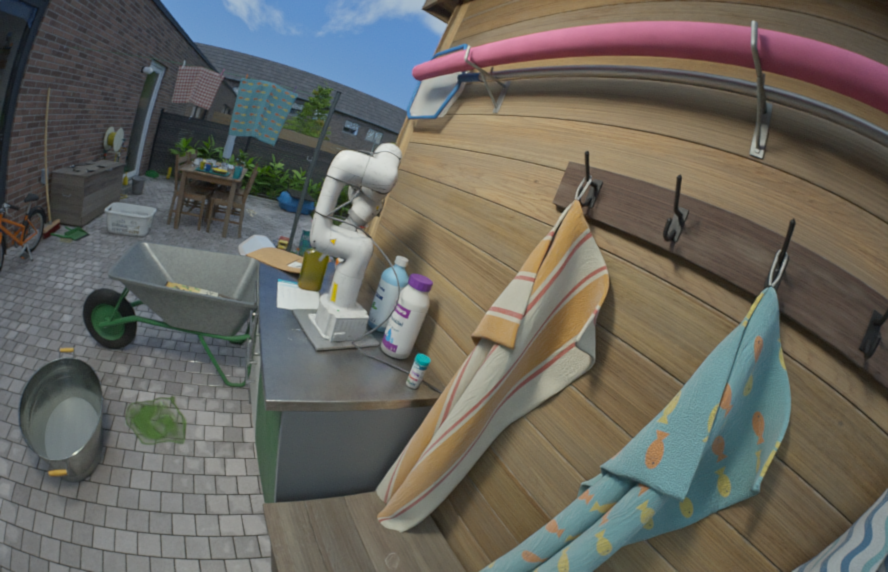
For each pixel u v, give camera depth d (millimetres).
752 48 198
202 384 1437
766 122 288
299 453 660
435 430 686
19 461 361
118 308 1161
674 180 439
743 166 335
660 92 451
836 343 196
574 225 528
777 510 214
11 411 456
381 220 1364
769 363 275
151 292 1103
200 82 1943
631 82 502
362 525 674
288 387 619
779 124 271
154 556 563
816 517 155
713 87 340
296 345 766
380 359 860
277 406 575
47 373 665
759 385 286
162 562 564
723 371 286
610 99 545
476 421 603
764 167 305
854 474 126
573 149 621
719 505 292
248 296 1652
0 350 557
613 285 525
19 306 836
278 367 661
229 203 3240
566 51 498
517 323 549
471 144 918
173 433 1076
